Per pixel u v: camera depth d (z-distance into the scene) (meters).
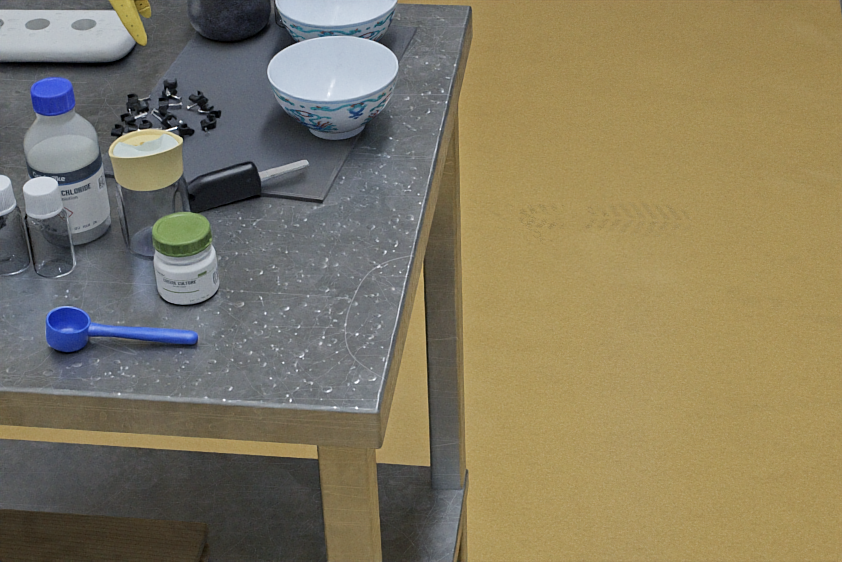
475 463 2.584
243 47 1.784
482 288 2.932
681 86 3.447
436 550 2.105
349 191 1.570
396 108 1.684
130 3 1.576
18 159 1.631
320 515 2.160
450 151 1.898
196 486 2.209
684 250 3.001
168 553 2.030
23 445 2.282
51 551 2.039
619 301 2.891
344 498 1.404
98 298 1.452
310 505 2.175
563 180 3.189
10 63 1.780
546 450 2.602
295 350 1.388
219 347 1.394
